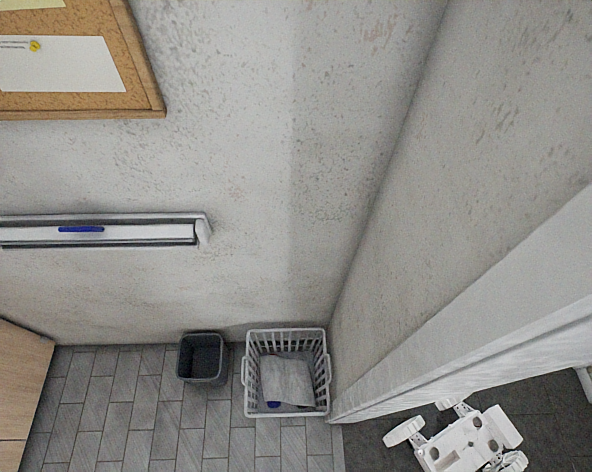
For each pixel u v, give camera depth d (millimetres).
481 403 1472
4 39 372
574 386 1511
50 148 528
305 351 1556
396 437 1286
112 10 348
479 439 1249
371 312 709
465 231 338
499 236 284
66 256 831
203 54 407
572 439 1411
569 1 211
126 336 1459
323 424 1425
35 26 362
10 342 1224
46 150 532
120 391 1473
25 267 875
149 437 1392
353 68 429
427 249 428
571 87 211
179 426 1414
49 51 385
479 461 1216
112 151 538
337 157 565
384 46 405
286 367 1488
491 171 294
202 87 446
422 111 436
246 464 1352
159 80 435
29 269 886
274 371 1439
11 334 1229
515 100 262
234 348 1570
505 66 273
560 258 199
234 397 1469
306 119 496
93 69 405
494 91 287
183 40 392
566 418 1449
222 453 1369
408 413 1450
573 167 211
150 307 1156
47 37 372
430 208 418
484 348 279
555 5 222
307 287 1040
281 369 1472
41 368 1379
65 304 1112
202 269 913
